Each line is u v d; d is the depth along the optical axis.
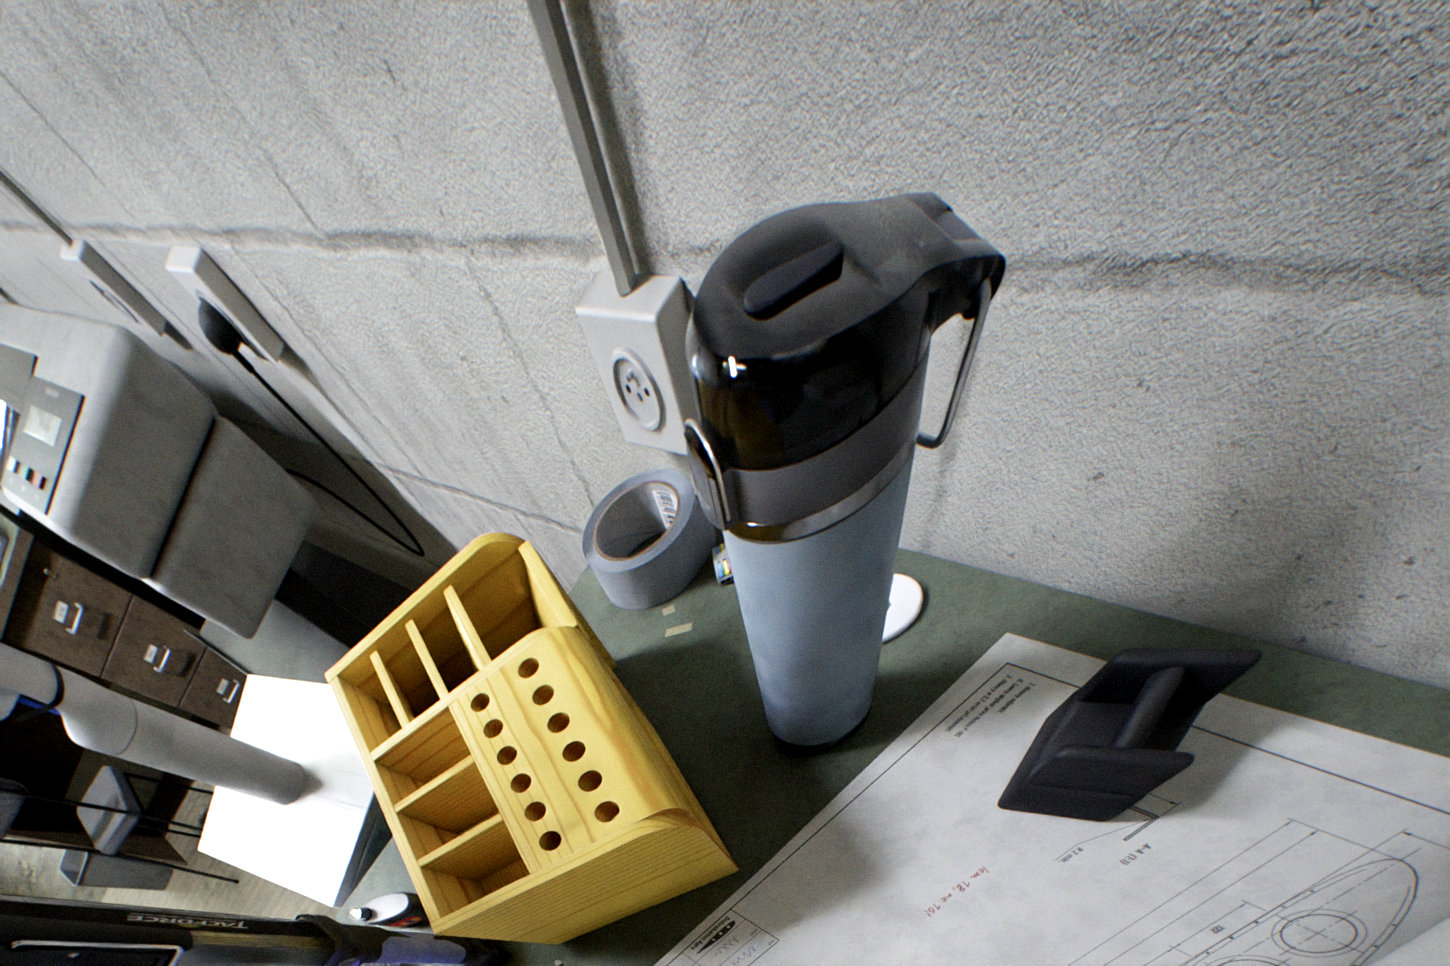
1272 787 0.266
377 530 1.030
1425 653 0.242
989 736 0.319
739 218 0.237
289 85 0.298
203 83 0.328
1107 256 0.186
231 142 0.358
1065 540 0.287
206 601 0.767
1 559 1.393
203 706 1.942
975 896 0.322
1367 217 0.152
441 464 0.620
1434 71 0.130
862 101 0.185
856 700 0.301
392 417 0.583
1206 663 0.220
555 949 0.464
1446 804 0.241
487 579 0.323
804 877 0.367
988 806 0.319
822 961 0.362
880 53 0.174
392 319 0.432
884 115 0.185
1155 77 0.151
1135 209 0.174
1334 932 0.256
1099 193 0.175
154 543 0.689
